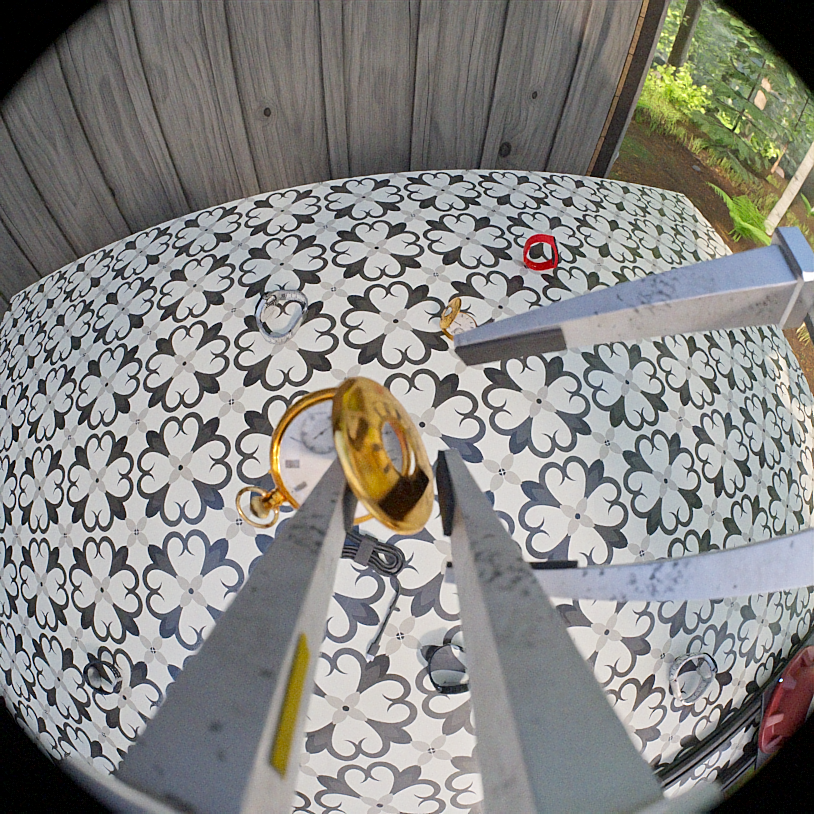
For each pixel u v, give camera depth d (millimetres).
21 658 234
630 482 427
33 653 248
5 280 612
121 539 361
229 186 773
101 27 237
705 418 472
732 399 491
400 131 771
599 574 69
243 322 504
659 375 500
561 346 103
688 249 661
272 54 498
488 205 644
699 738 250
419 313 520
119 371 463
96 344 482
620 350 514
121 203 667
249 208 623
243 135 651
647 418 467
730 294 71
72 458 398
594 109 749
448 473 102
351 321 510
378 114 713
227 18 377
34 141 364
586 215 661
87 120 421
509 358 112
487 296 540
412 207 627
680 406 479
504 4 460
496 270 566
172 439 424
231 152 680
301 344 491
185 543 371
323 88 614
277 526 390
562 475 429
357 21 475
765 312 73
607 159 927
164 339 489
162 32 337
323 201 630
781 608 326
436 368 484
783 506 406
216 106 565
